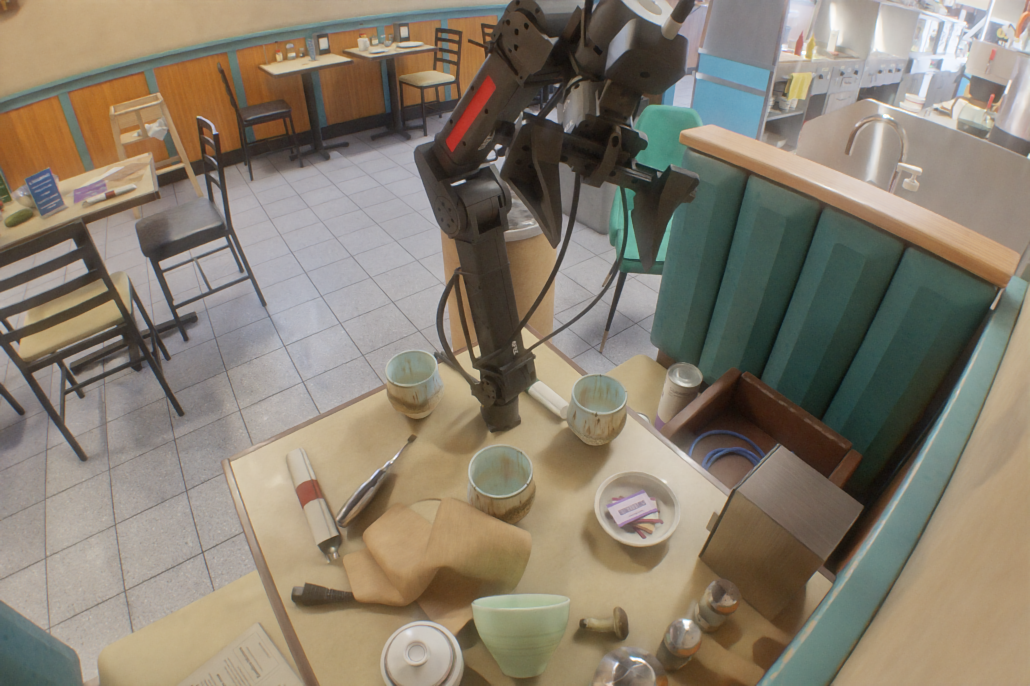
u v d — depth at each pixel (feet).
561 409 2.719
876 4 12.140
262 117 11.029
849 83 12.724
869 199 2.688
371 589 1.908
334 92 13.447
